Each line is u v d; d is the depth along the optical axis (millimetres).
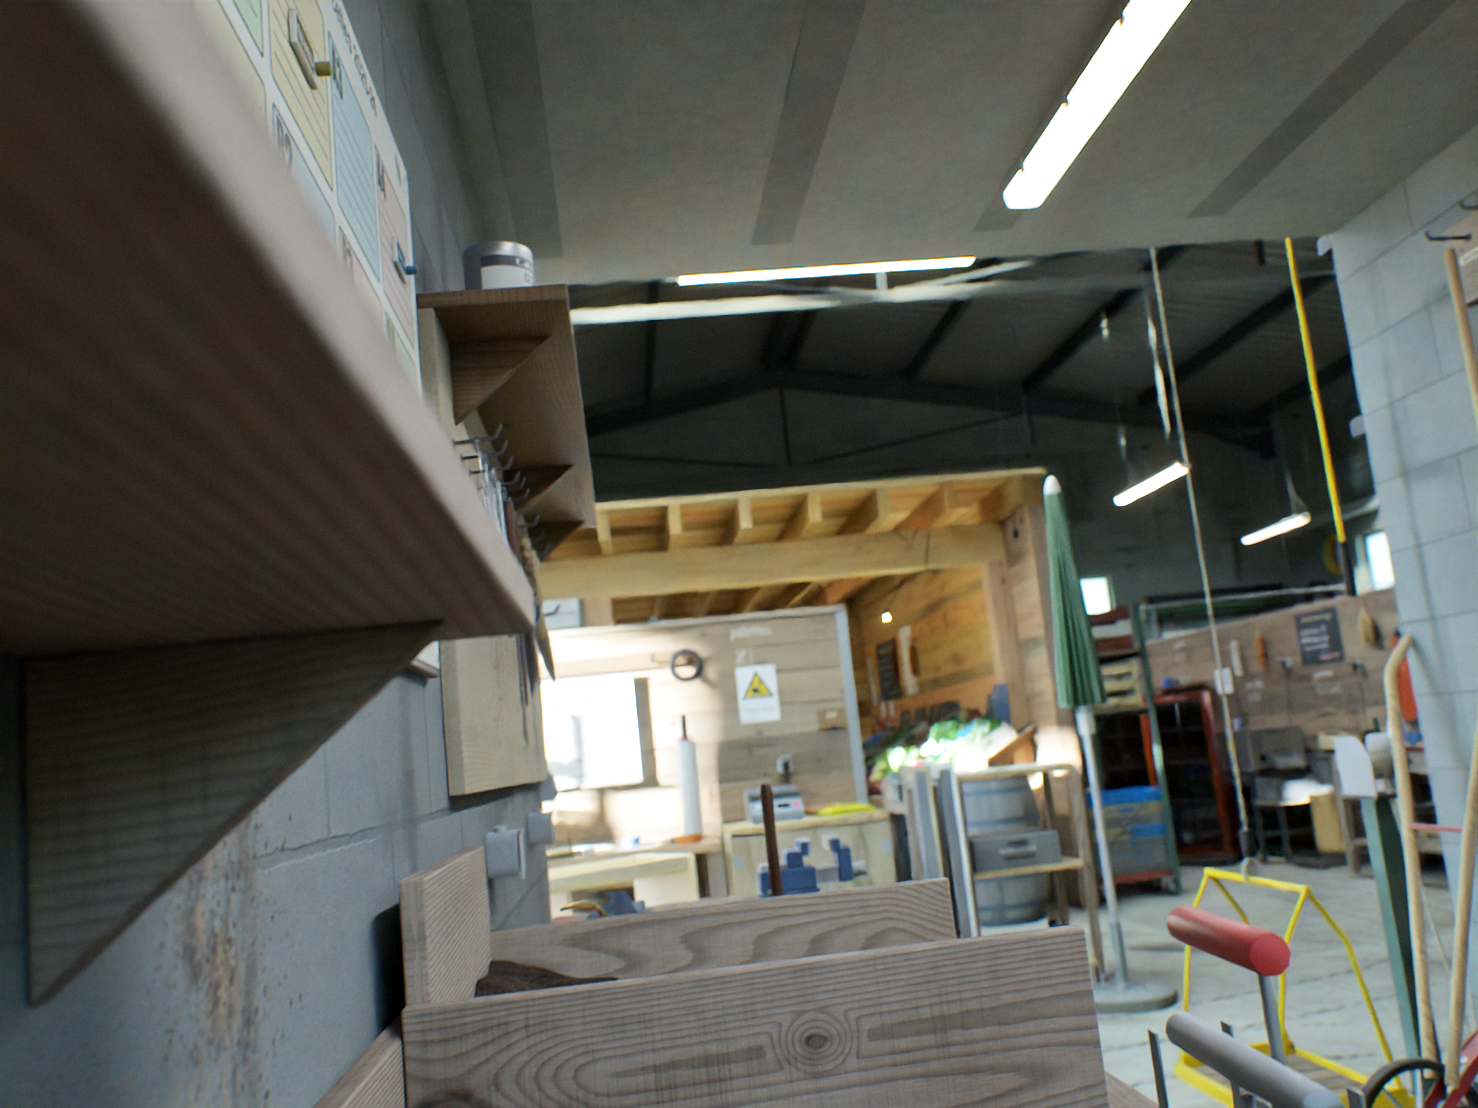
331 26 1160
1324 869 8970
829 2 2283
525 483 2613
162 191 132
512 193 2902
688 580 8994
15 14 101
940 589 11162
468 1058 1019
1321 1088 651
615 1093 1025
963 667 10638
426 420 274
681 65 2443
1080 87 2571
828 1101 1038
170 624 438
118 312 163
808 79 2539
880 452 15343
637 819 6261
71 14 102
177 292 158
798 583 12541
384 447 240
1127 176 3161
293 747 489
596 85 2483
